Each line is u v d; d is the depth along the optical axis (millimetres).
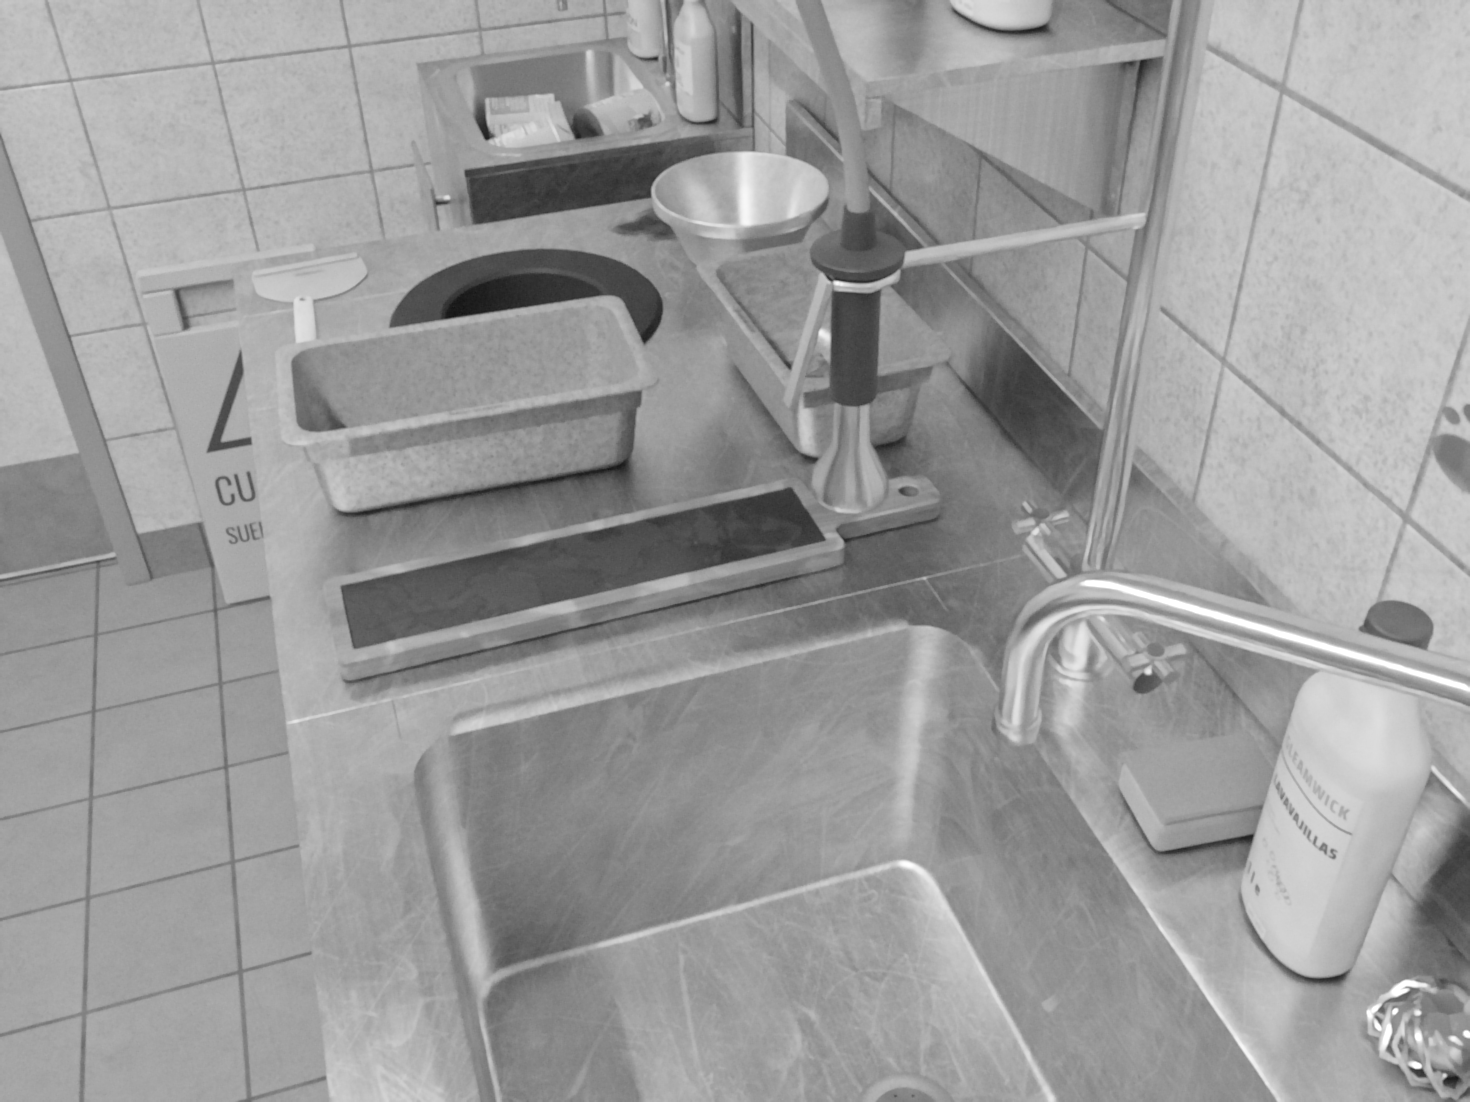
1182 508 1115
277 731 2330
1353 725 795
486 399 1410
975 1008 1203
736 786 1204
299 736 1080
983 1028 1188
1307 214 930
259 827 2171
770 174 1717
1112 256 1168
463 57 2224
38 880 2100
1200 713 1081
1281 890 882
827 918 1278
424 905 954
